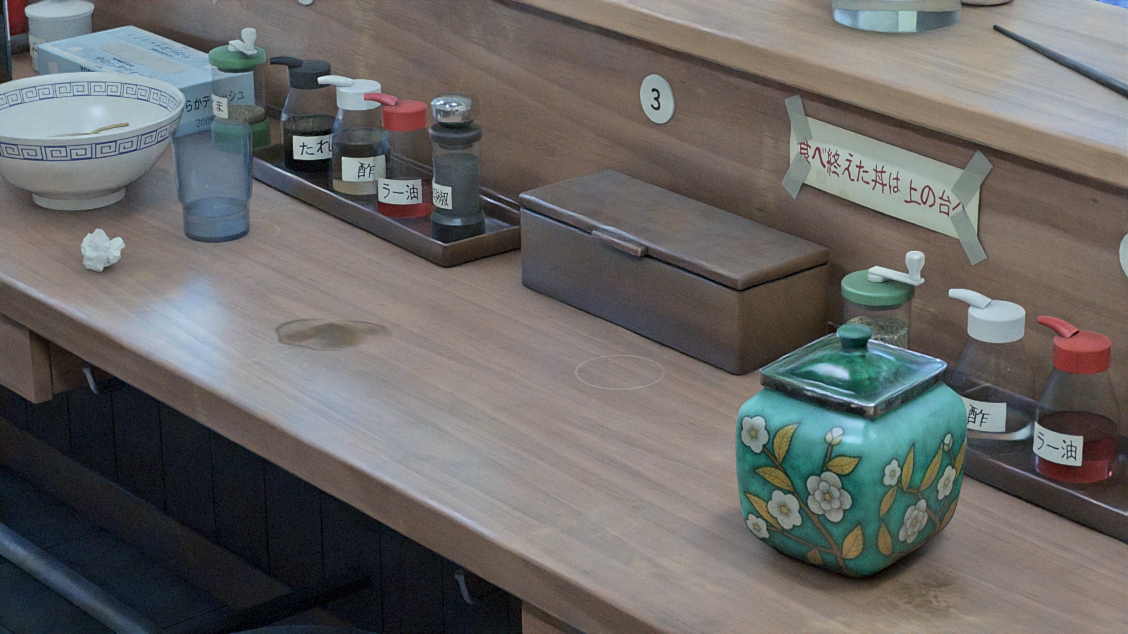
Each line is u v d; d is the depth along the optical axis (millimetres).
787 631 1778
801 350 1874
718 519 1932
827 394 1801
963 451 1858
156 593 3638
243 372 2188
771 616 1798
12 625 3558
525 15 2456
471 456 2035
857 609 1805
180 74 2780
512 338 2249
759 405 1836
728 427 2079
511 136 2515
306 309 2314
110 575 3687
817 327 2211
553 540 1904
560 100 2447
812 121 2203
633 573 1857
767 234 2228
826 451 1799
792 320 2190
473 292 2346
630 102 2373
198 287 2364
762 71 2213
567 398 2133
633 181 2354
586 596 1844
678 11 2298
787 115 2226
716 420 2091
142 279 2384
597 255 2268
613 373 2179
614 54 2374
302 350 2230
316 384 2164
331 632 2363
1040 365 2078
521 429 2080
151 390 2237
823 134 2196
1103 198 1990
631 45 2354
